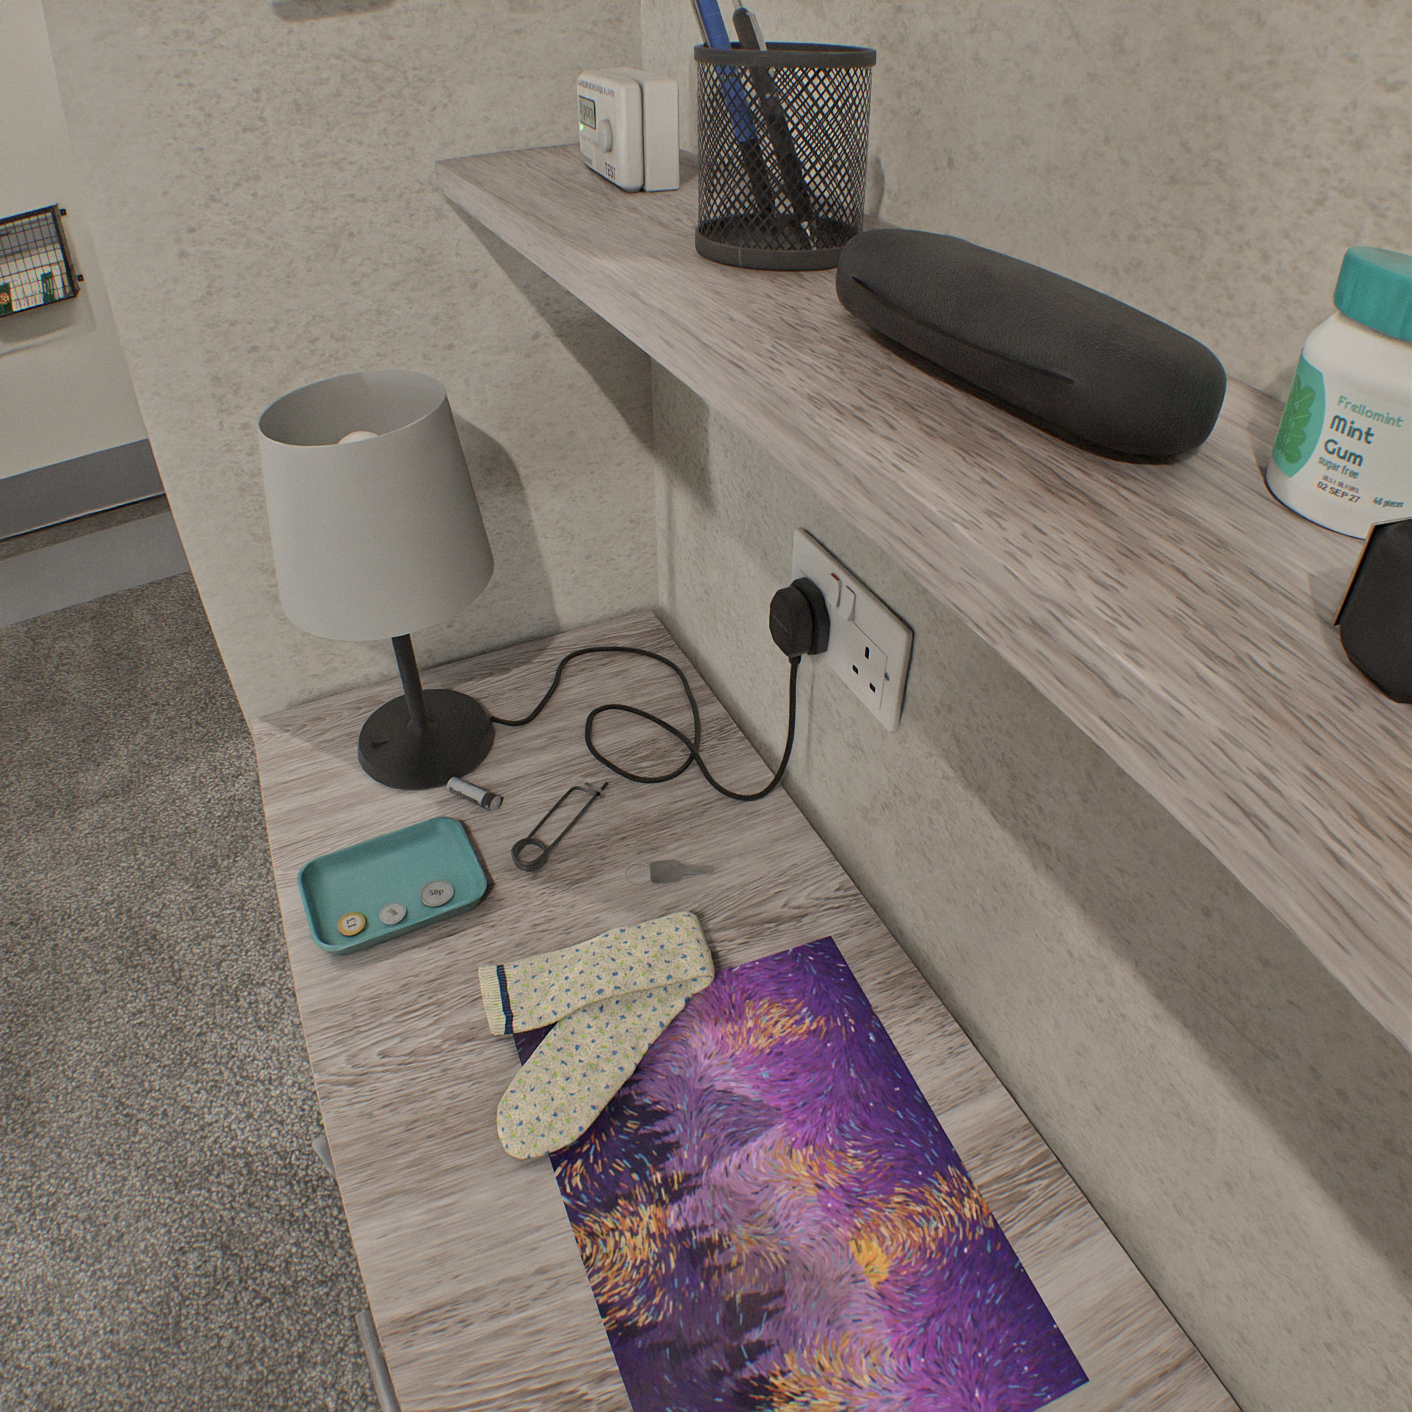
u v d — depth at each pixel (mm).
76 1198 1271
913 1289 515
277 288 715
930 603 587
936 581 259
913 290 307
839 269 341
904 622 620
